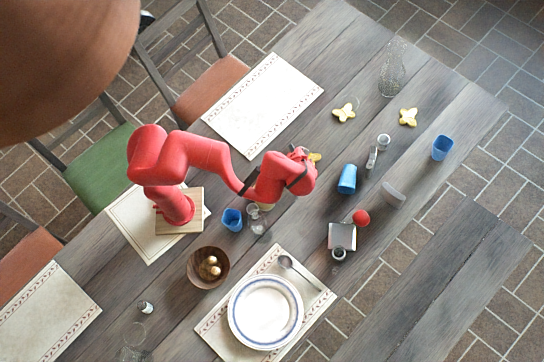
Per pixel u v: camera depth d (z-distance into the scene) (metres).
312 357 2.524
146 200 2.086
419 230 2.690
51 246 2.373
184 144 1.398
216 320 1.879
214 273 1.891
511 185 2.722
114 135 2.548
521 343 2.444
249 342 1.819
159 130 1.495
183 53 3.259
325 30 2.286
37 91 0.640
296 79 2.206
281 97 2.183
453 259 2.174
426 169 2.002
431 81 2.137
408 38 3.116
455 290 2.129
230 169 1.435
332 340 2.543
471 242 2.191
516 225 2.644
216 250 1.938
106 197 2.429
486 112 2.060
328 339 2.546
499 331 2.473
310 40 2.276
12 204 3.009
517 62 2.977
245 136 2.135
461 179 2.764
